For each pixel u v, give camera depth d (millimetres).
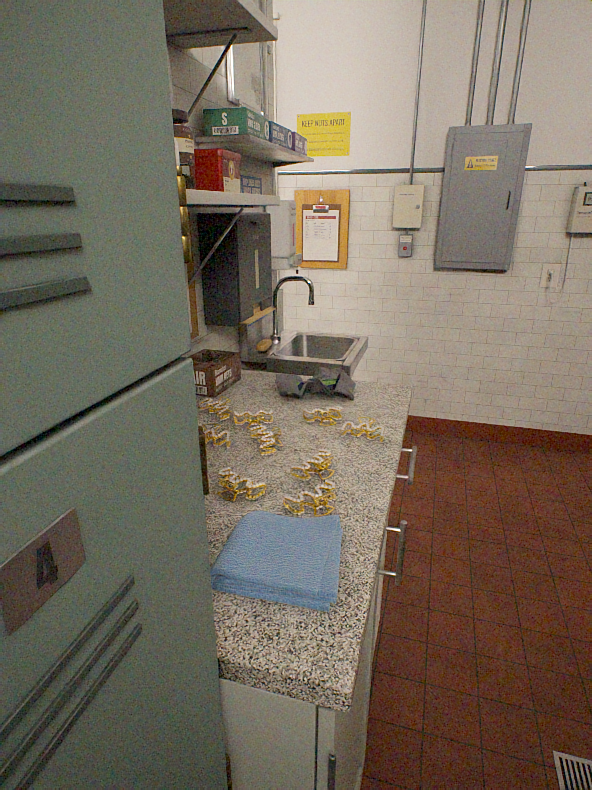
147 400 302
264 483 773
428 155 2535
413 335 2888
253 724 522
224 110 1197
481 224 2487
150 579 328
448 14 2304
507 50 2291
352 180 2680
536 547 2041
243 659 497
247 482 767
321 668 487
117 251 260
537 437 2897
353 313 2942
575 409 2780
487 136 2347
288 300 3027
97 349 252
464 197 2465
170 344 322
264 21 990
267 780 551
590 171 2367
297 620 544
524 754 1267
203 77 1240
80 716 266
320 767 520
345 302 2932
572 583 1846
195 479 379
